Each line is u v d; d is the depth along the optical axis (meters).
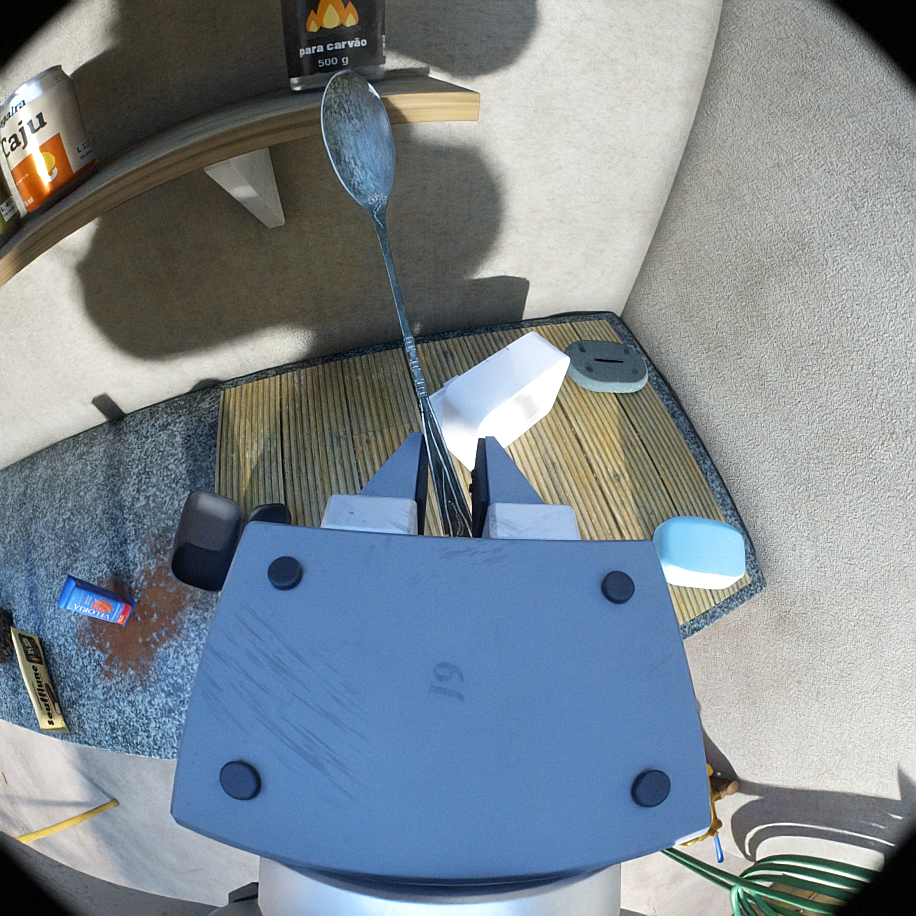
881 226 0.142
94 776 0.672
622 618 0.058
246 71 0.188
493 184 0.380
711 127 0.284
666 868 0.654
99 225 0.244
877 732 0.159
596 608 0.059
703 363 0.475
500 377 0.383
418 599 0.060
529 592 0.061
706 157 0.321
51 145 0.083
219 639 0.050
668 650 0.053
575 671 0.051
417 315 0.536
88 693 0.278
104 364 0.397
